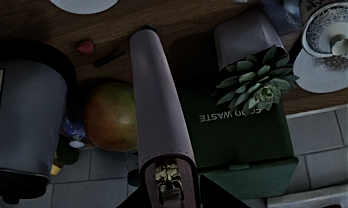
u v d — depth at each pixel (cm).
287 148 36.7
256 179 41.5
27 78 48.9
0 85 49.2
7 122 46.5
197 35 42.6
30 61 50.1
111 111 50.2
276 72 32.4
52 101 49.4
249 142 40.7
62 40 49.6
